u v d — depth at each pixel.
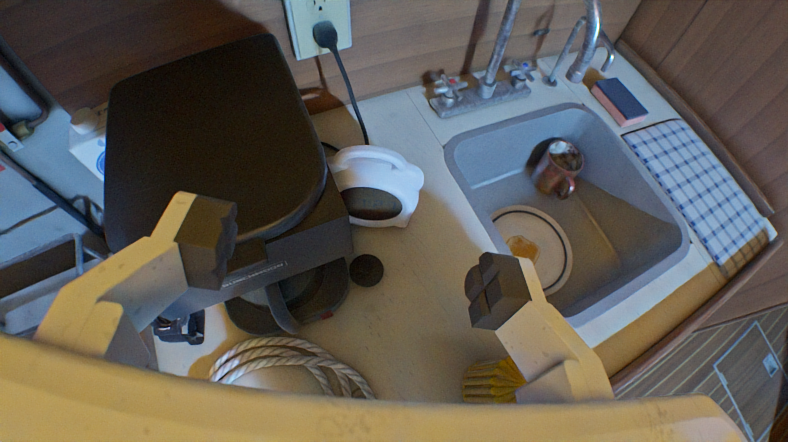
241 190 0.217
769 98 0.479
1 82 0.296
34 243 0.524
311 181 0.222
